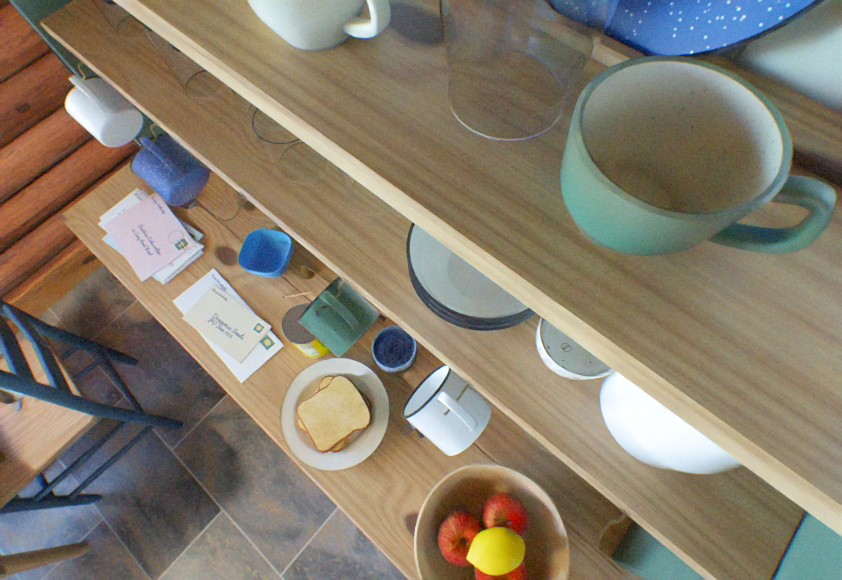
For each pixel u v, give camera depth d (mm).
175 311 902
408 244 454
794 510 429
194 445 1648
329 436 762
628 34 276
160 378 1750
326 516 1541
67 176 1639
